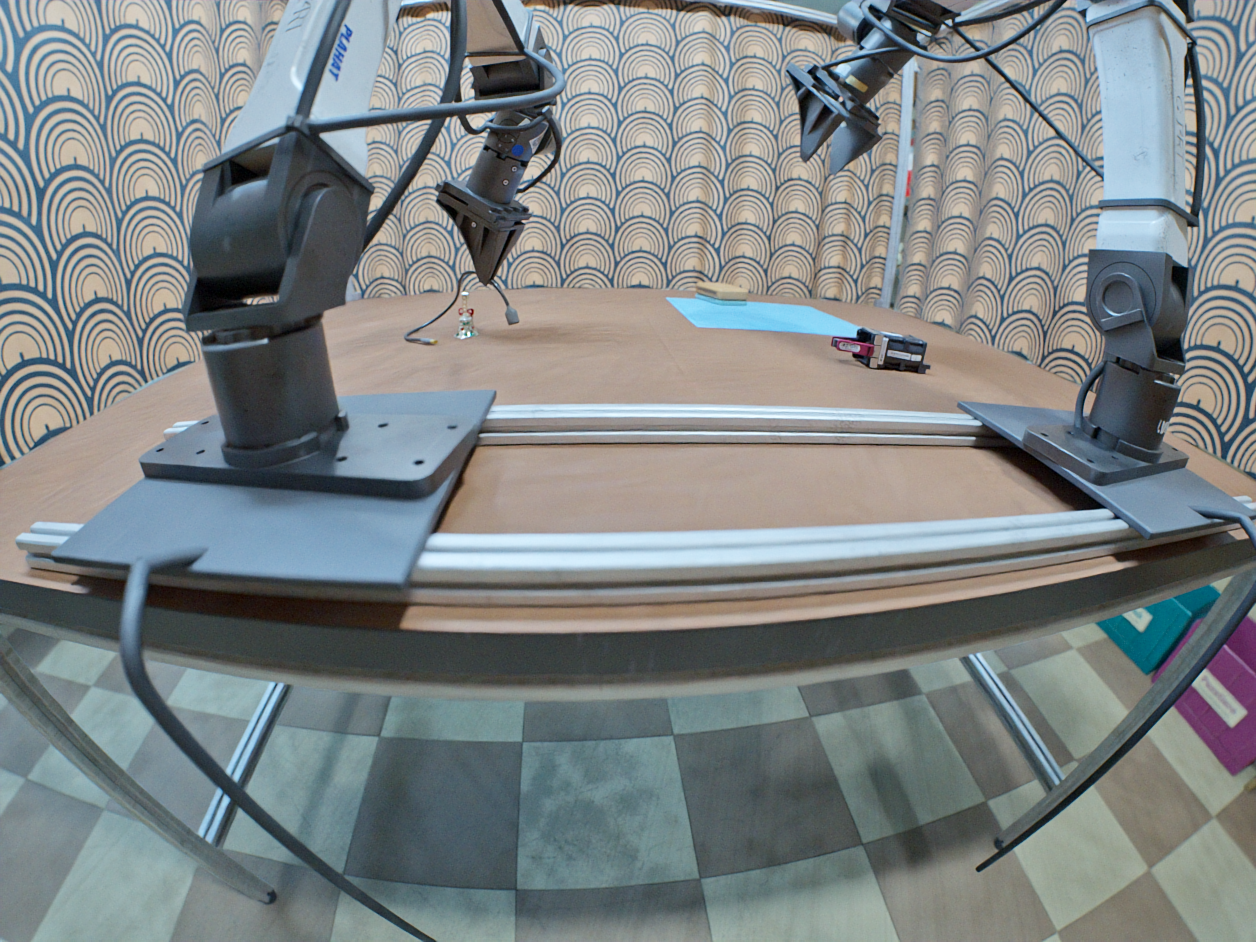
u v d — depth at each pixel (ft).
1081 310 1.847
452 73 0.632
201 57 1.359
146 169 1.296
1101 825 1.869
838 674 0.686
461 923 1.809
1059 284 1.961
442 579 0.549
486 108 0.678
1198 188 0.558
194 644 0.543
